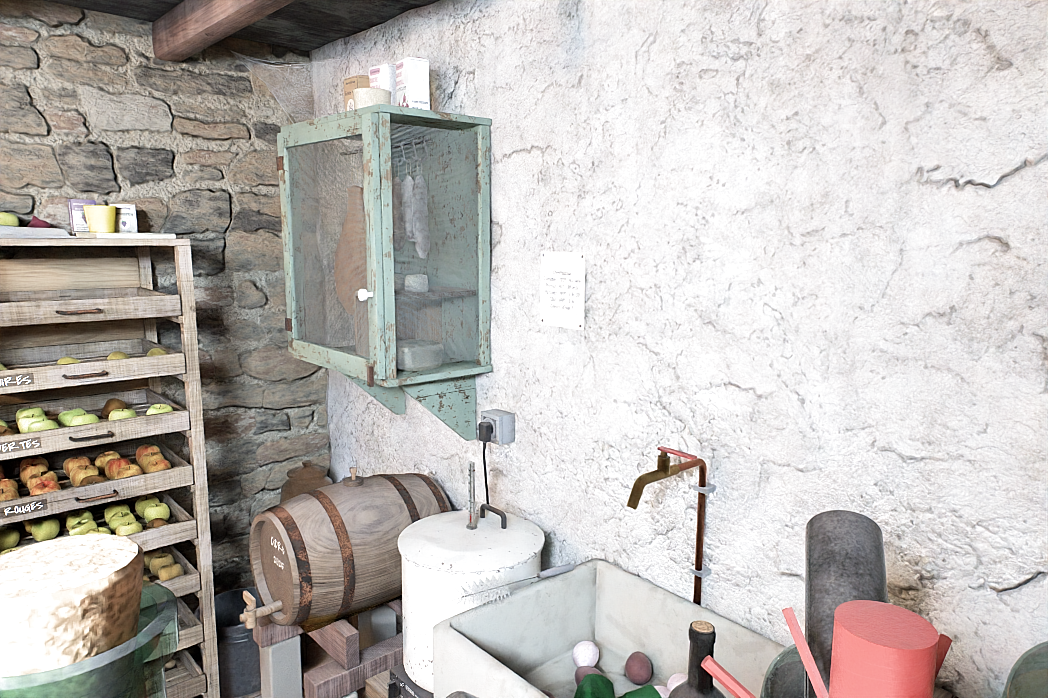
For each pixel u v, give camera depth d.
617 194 1.697
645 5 1.584
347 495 2.112
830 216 1.326
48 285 2.285
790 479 1.445
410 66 1.998
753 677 1.485
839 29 1.286
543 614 1.693
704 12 1.487
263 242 2.733
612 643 1.783
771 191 1.402
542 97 1.843
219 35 2.127
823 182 1.325
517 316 2.003
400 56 2.320
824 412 1.370
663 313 1.628
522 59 1.899
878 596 0.682
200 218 2.572
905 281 1.240
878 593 0.684
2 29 2.176
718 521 1.579
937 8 1.170
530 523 1.954
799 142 1.354
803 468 1.416
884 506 1.309
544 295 1.900
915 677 0.461
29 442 1.932
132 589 0.175
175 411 2.157
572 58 1.751
